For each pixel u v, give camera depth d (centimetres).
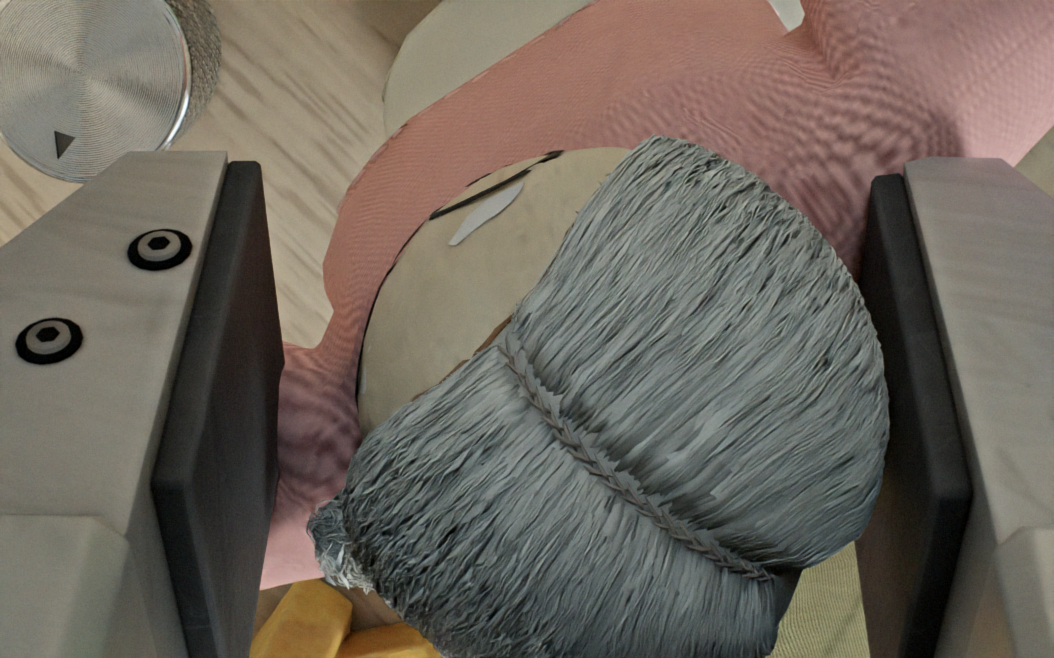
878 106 10.3
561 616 8.3
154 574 8.6
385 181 13.6
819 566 22.0
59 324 9.1
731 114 10.7
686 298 8.2
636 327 8.1
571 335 8.2
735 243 8.5
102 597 7.4
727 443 8.1
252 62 20.7
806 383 8.4
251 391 10.3
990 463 8.3
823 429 8.4
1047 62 10.6
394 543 8.6
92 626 7.3
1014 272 9.5
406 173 13.2
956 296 9.3
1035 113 10.8
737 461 8.2
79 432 8.6
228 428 9.6
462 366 8.4
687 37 12.0
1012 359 8.9
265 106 20.8
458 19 17.8
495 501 8.2
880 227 10.0
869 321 9.1
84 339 9.1
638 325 8.1
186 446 8.7
